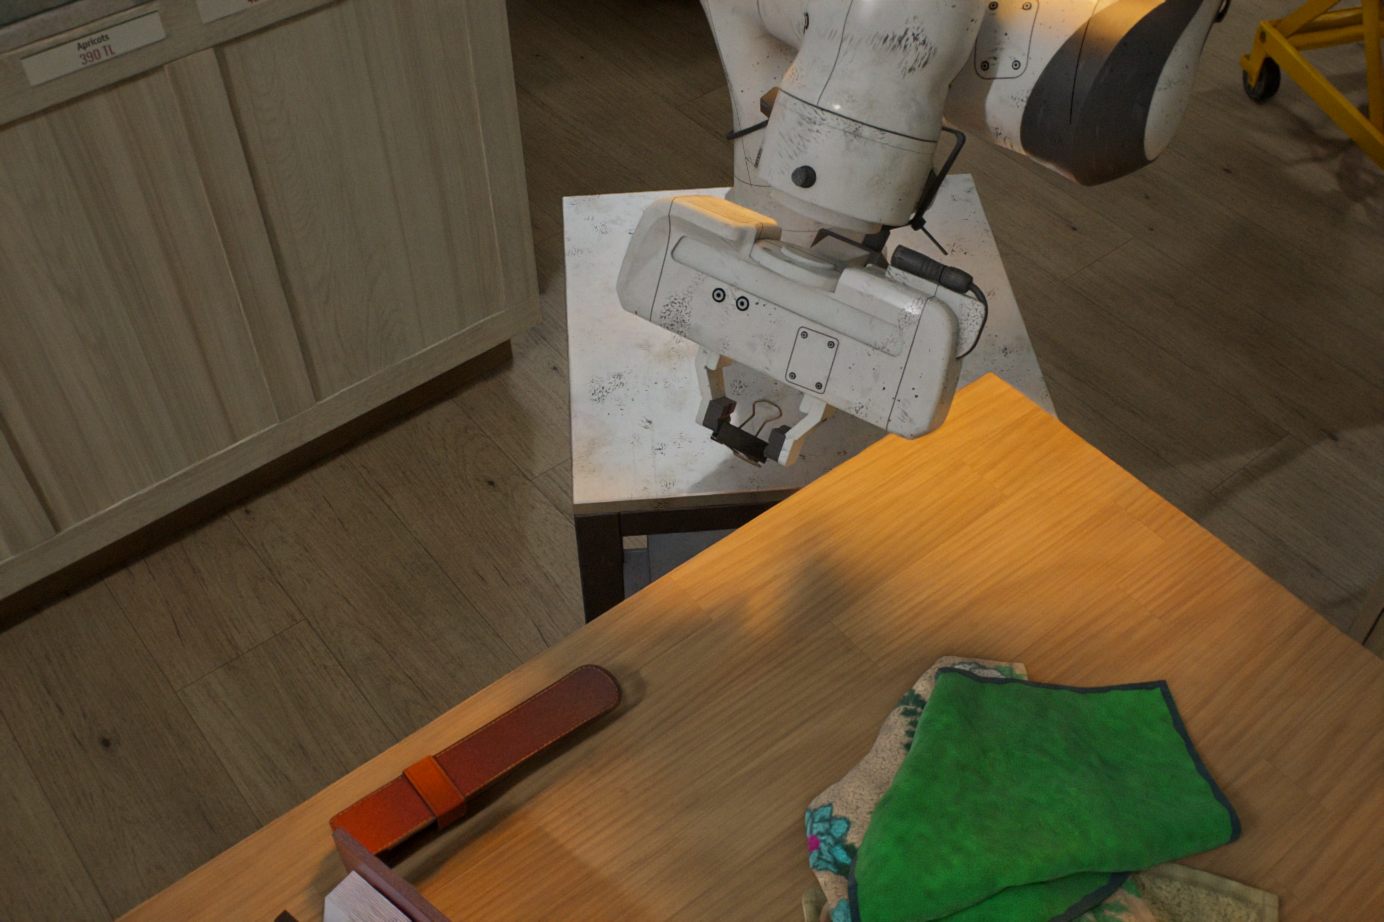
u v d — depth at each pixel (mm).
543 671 797
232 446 1958
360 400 2060
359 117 1777
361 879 654
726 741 766
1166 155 2656
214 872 717
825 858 701
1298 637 808
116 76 1538
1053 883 676
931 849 670
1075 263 2449
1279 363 2278
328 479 2130
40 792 1780
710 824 733
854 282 747
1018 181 2607
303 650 1921
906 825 679
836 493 884
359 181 1835
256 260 1798
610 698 766
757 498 1122
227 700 1869
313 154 1766
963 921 665
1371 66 2440
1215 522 2057
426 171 1896
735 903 704
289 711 1857
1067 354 2297
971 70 753
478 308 2112
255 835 731
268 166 1734
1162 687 782
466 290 2074
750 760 758
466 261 2039
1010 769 717
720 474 1126
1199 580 836
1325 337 2318
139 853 1723
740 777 751
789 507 876
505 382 2266
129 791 1780
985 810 693
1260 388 2240
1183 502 2083
